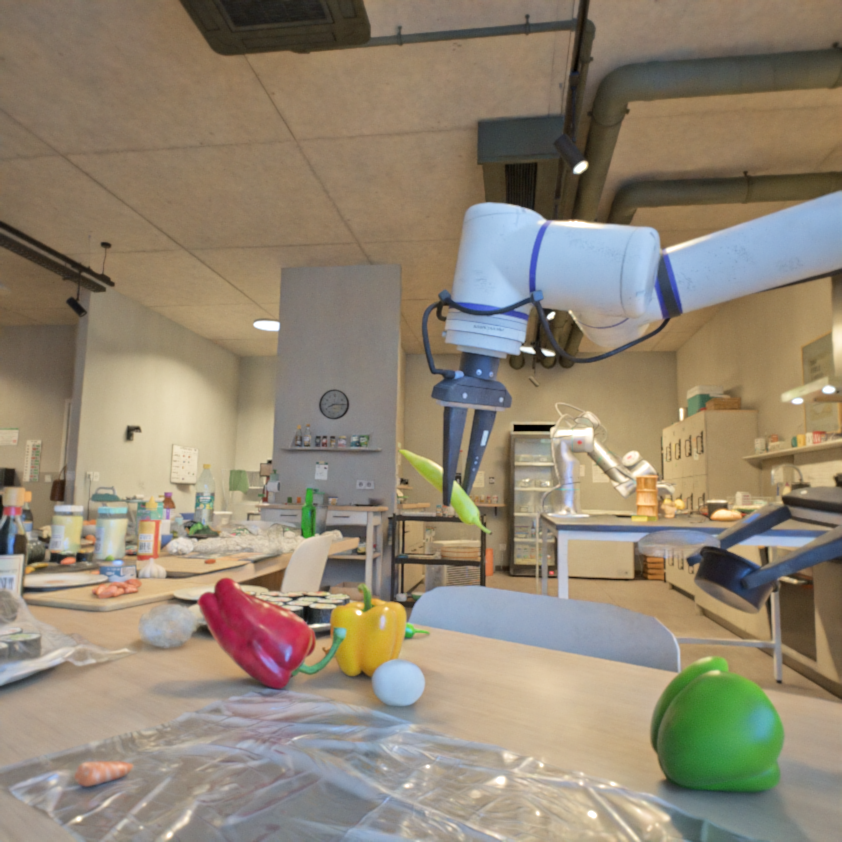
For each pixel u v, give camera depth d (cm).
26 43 292.9
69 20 278.1
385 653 68.5
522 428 810.7
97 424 622.8
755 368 575.1
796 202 430.8
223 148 378.8
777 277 75.9
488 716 58.0
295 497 549.0
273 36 245.5
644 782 45.0
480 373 77.5
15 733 51.5
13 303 703.3
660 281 78.6
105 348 634.5
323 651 80.9
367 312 558.9
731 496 560.9
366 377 552.2
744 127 346.6
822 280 450.2
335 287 565.9
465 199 436.5
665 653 78.2
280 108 338.2
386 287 559.0
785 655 382.5
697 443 581.8
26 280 625.1
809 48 285.6
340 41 247.5
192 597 111.2
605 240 68.7
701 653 409.0
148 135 366.3
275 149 378.6
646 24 273.3
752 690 42.2
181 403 779.5
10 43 293.2
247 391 940.1
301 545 206.2
